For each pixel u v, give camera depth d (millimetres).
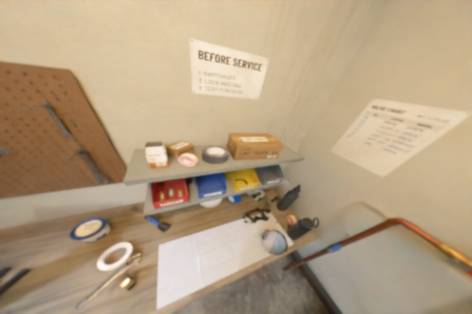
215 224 808
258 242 751
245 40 489
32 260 562
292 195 833
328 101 847
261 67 571
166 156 500
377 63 629
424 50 511
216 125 686
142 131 575
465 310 511
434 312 580
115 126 526
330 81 759
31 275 525
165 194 689
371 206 726
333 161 872
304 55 605
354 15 566
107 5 338
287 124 872
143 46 408
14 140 430
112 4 340
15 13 303
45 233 651
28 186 539
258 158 678
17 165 478
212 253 674
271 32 501
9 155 451
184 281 570
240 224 830
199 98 568
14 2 294
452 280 528
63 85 388
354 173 775
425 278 590
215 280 586
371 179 709
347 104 758
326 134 887
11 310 450
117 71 424
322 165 943
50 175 541
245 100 650
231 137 660
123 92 464
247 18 450
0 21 303
